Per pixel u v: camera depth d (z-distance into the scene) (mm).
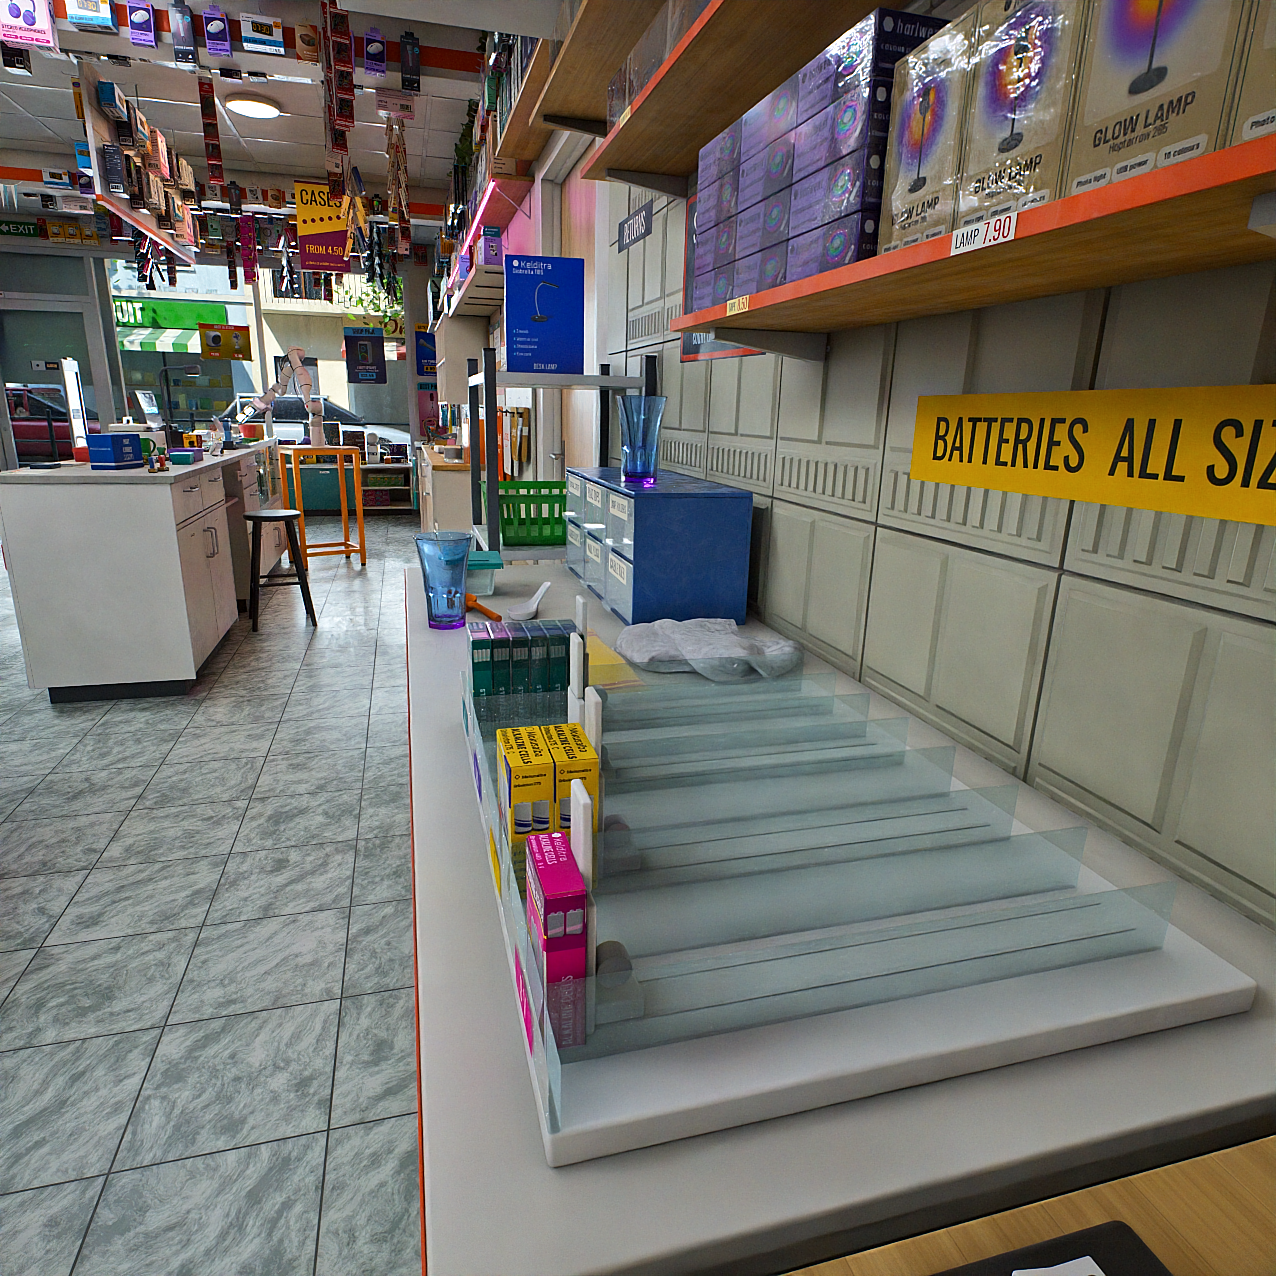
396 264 8835
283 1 3496
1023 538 755
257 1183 1298
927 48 619
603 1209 347
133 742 2943
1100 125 465
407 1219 1246
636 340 1940
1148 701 632
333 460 9111
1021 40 523
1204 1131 408
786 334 1058
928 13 857
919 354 887
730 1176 363
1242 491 552
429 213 6592
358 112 4882
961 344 820
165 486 3162
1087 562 687
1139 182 402
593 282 2688
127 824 2377
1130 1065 431
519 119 2695
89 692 3318
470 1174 361
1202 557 583
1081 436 680
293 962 1810
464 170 5167
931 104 617
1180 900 581
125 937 1880
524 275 1724
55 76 4444
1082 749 697
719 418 1455
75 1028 1606
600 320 2304
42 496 3061
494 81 3280
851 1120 393
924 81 624
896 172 666
